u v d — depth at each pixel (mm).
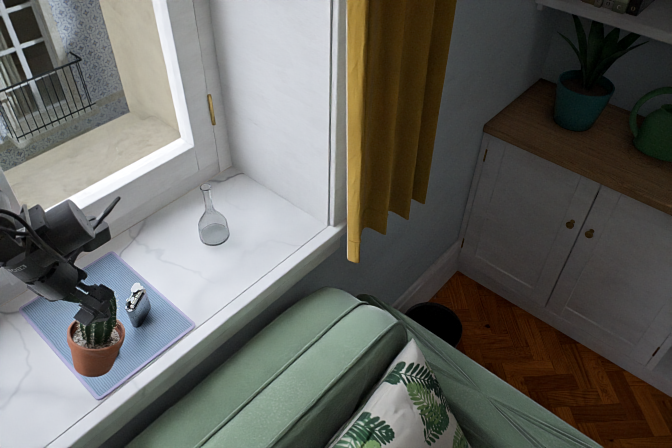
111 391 978
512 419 1218
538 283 2001
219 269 1193
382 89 1010
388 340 1121
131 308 1044
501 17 1493
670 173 1604
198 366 1153
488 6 1399
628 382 1951
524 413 1226
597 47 1675
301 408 993
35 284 730
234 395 1064
